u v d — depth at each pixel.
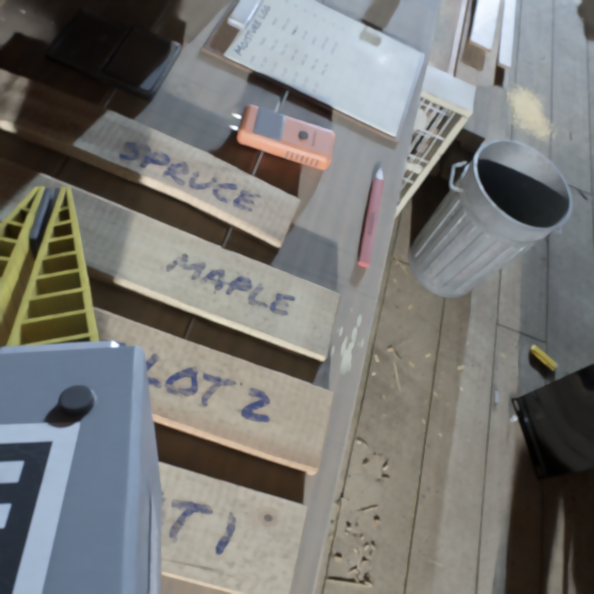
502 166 1.603
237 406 0.538
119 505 0.082
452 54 1.802
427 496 1.461
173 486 0.488
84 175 0.628
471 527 1.459
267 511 0.502
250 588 0.470
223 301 0.584
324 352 0.592
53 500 0.081
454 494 1.486
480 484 1.522
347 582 1.304
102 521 0.080
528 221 1.634
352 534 1.361
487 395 1.661
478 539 1.450
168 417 0.514
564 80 2.575
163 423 0.518
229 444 0.522
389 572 1.347
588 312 1.944
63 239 0.165
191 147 0.663
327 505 0.542
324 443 0.549
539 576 1.455
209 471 0.524
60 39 0.703
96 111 0.646
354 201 0.731
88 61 0.700
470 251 1.540
